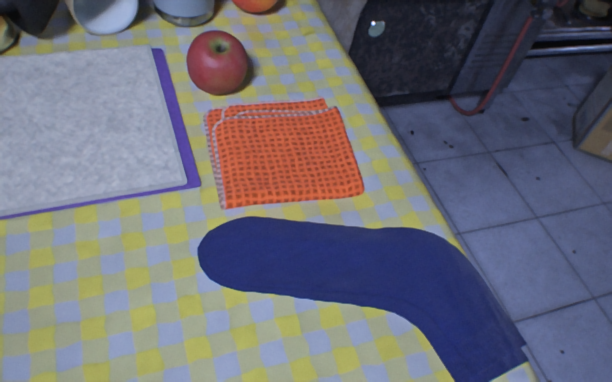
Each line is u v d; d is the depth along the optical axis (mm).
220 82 539
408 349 406
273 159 508
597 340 1484
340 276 436
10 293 387
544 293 1567
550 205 1823
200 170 497
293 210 481
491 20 1683
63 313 384
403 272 448
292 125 546
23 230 424
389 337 411
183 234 446
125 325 385
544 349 1439
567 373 1400
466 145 1971
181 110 549
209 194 478
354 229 474
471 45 1696
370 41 1540
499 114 2133
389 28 1523
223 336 391
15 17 581
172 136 514
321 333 405
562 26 2322
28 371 352
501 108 2163
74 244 423
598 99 1979
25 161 465
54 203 440
